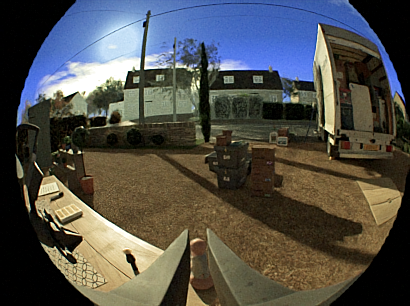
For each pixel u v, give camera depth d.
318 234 1.482
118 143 7.906
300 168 3.836
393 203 1.144
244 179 3.237
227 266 0.054
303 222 1.783
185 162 4.793
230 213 2.191
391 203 1.208
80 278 0.218
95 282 0.245
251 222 1.948
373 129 2.903
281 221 1.887
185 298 0.057
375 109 2.954
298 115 15.921
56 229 0.134
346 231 1.341
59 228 0.142
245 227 1.860
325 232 1.481
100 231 0.514
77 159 2.758
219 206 2.404
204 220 2.056
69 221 0.509
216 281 0.060
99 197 2.474
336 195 2.271
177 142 7.382
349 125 3.151
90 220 0.569
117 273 0.328
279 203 2.342
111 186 3.014
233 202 2.492
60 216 0.490
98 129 8.090
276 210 2.159
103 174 3.666
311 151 5.538
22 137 3.357
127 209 2.228
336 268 0.865
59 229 0.142
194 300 0.280
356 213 1.595
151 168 4.255
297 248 1.362
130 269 0.361
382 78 2.493
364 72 3.712
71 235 0.178
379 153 2.637
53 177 0.980
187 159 5.103
